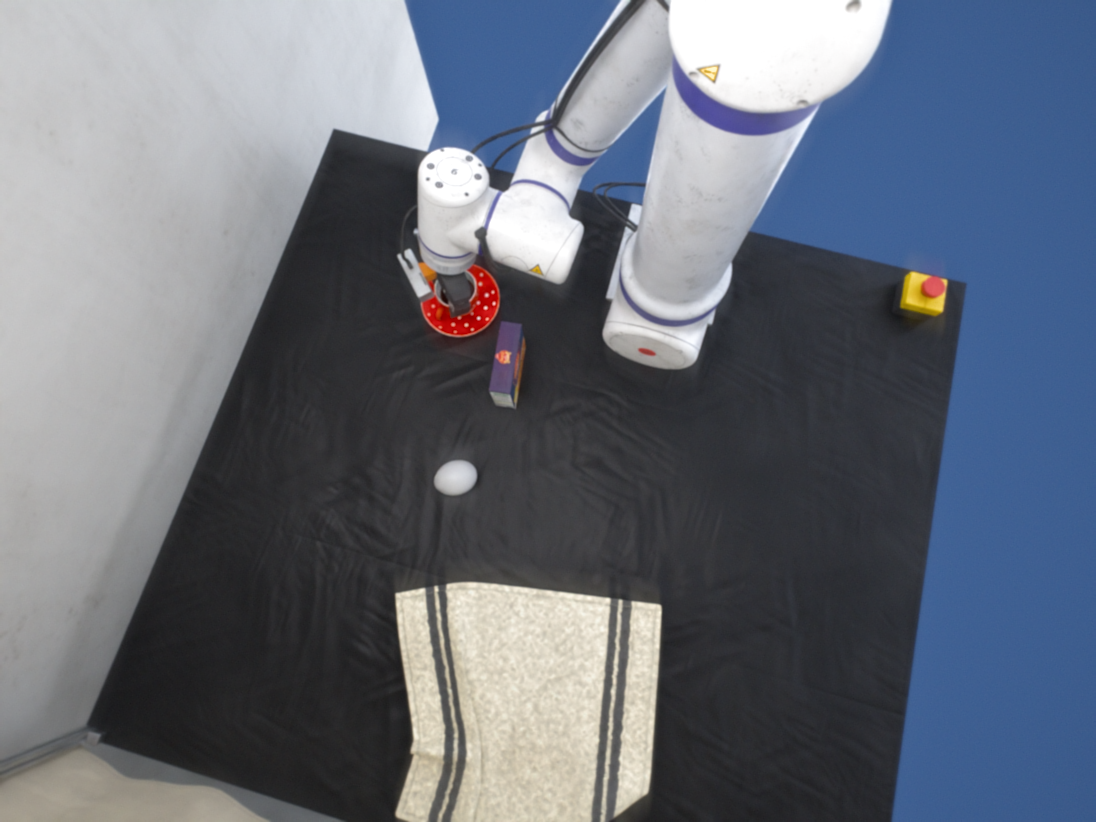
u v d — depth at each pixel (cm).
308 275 125.3
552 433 117.4
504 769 104.2
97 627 117.5
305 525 114.1
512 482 115.4
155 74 97.8
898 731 105.2
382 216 128.1
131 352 107.6
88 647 116.6
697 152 53.9
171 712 107.2
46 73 81.4
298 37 130.4
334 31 142.8
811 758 104.5
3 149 78.6
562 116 82.1
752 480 115.0
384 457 116.8
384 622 110.1
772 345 120.9
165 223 107.6
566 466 116.0
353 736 106.0
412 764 104.6
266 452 117.2
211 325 126.7
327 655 109.0
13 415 89.2
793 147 54.5
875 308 122.4
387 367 120.8
